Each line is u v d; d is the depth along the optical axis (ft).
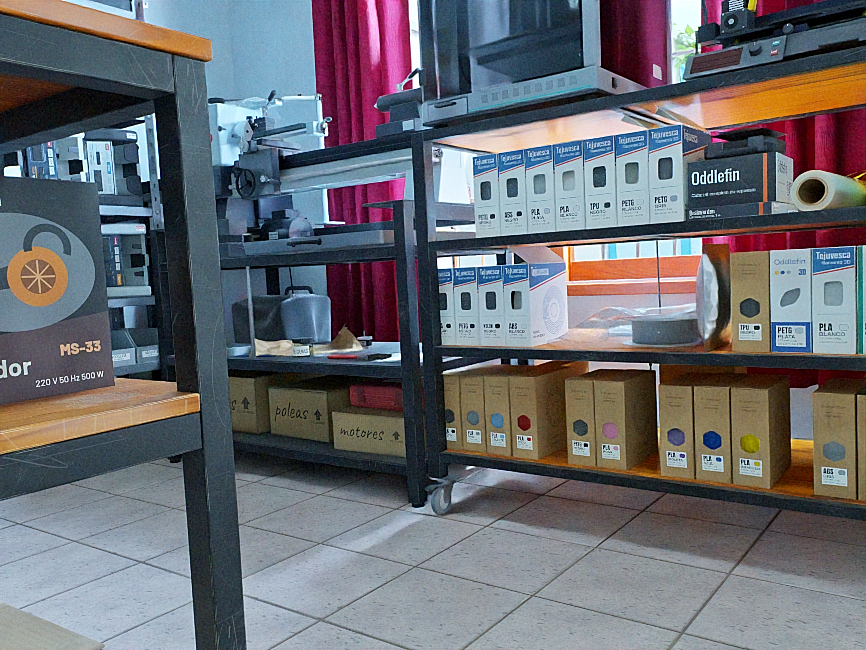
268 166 8.406
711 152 5.304
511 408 6.375
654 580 5.165
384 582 5.353
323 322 9.508
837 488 4.966
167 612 5.075
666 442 5.598
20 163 8.132
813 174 4.880
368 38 9.513
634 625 4.548
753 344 5.176
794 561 5.382
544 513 6.650
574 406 6.032
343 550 6.007
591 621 4.622
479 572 5.438
